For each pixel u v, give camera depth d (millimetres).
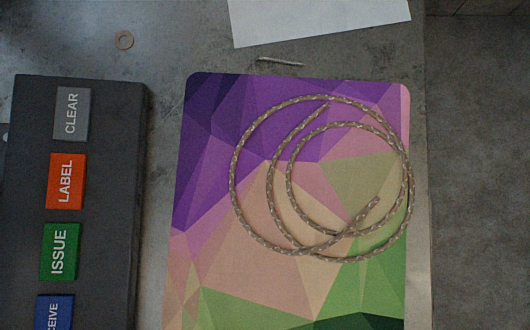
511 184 1355
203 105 451
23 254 399
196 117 449
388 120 439
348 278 419
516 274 1315
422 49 452
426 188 431
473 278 1319
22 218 404
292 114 445
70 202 405
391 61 452
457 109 1397
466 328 1299
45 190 410
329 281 419
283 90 449
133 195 421
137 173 425
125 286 408
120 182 421
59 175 407
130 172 423
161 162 447
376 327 411
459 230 1341
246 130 442
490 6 1377
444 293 1316
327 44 458
